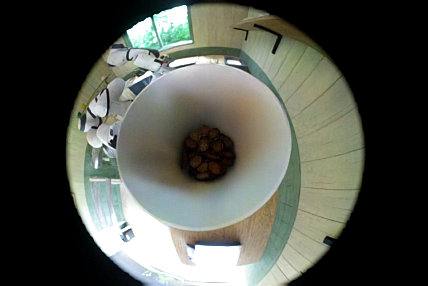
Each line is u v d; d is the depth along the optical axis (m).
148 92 0.121
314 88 0.112
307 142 0.221
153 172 0.156
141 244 0.732
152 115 0.170
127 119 0.100
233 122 0.293
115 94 0.145
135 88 0.925
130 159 0.104
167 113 0.218
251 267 0.251
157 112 0.182
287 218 0.253
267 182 0.087
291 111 0.295
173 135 0.305
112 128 0.135
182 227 0.061
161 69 0.267
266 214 0.362
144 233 0.872
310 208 0.146
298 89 0.201
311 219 0.115
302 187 0.227
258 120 0.170
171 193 0.139
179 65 0.714
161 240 0.883
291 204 0.265
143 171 0.125
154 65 0.222
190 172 0.361
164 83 0.135
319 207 0.104
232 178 0.230
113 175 0.963
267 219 0.353
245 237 0.326
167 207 0.089
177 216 0.077
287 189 0.326
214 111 0.297
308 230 0.098
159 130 0.219
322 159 0.142
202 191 0.202
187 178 0.303
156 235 0.907
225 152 0.342
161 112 0.195
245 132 0.251
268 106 0.124
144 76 0.715
